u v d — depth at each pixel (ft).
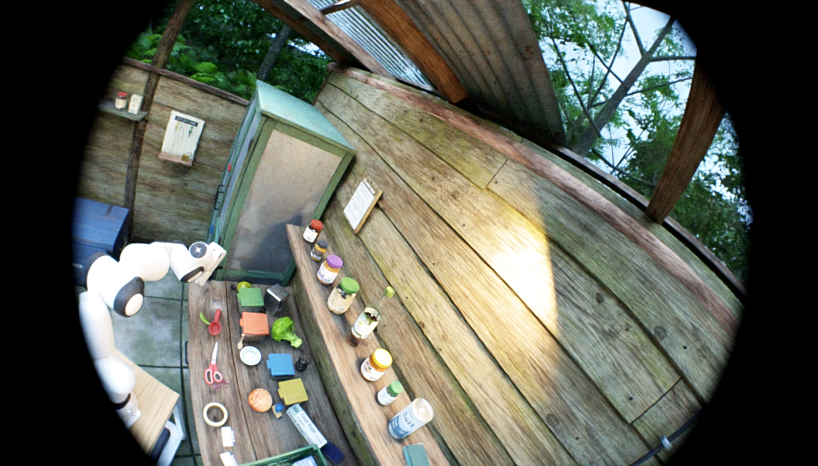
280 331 3.687
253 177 3.490
